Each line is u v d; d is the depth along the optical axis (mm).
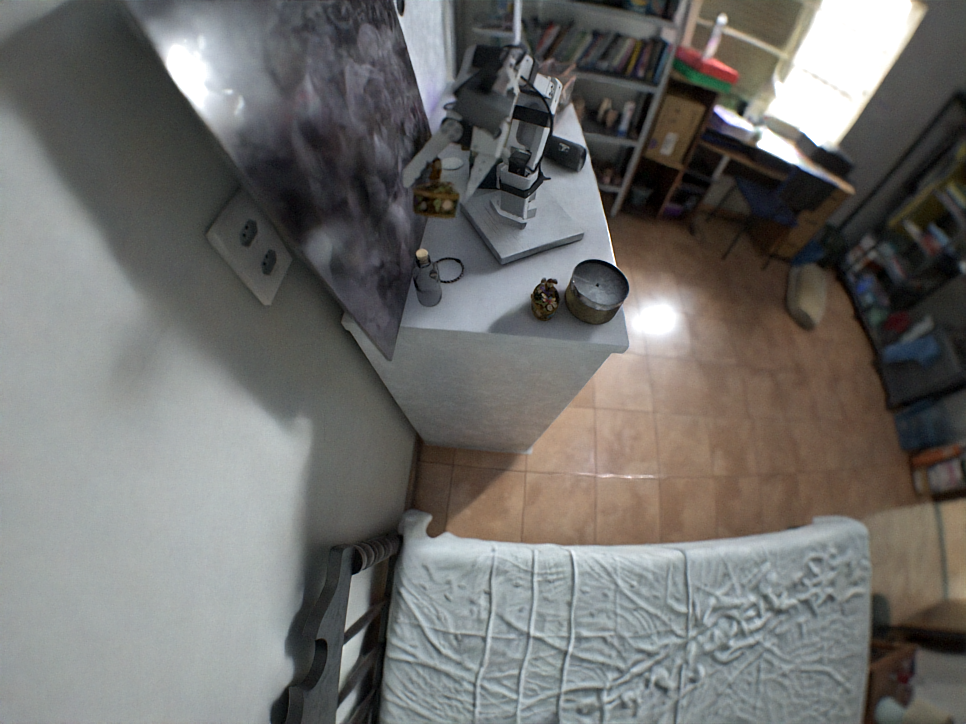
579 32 1122
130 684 124
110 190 138
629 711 566
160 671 158
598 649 660
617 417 1453
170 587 200
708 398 1478
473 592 746
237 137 170
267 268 342
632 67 1283
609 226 2020
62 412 124
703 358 1579
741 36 976
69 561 112
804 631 581
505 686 628
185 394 241
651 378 1535
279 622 370
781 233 1688
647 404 1476
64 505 118
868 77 800
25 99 58
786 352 1588
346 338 603
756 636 609
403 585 754
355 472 695
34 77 57
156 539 196
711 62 1014
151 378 202
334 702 396
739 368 1548
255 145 188
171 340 221
